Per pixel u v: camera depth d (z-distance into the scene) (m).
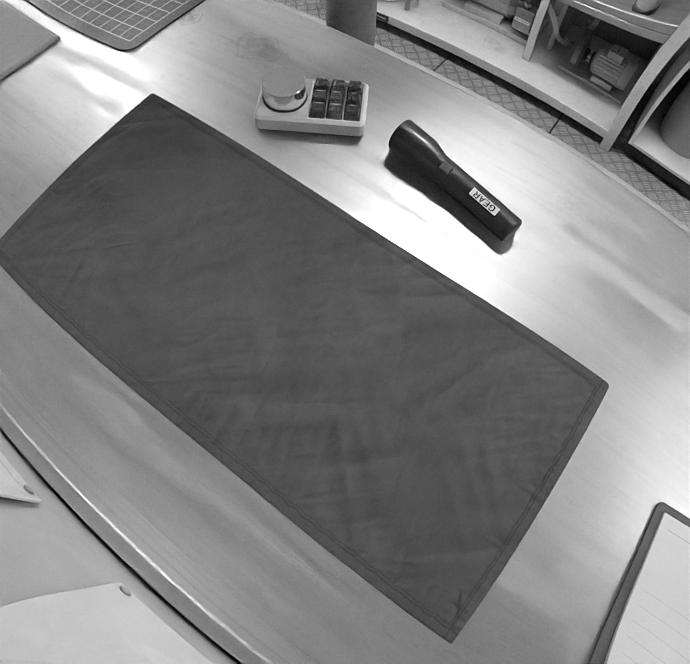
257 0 0.629
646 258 0.473
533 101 1.731
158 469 0.400
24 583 0.186
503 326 0.444
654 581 0.353
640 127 1.478
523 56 1.687
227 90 0.558
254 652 0.280
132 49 0.594
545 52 1.723
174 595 0.293
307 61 0.576
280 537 0.380
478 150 0.522
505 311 0.451
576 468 0.397
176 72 0.573
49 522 0.270
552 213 0.492
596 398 0.418
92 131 0.539
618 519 0.380
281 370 0.430
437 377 0.427
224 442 0.407
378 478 0.395
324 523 0.383
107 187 0.506
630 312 0.450
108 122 0.544
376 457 0.401
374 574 0.369
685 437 0.403
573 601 0.356
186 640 0.263
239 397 0.421
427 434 0.408
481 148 0.523
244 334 0.442
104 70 0.581
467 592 0.362
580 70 1.670
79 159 0.522
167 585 0.295
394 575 0.368
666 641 0.338
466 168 0.513
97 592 0.223
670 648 0.337
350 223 0.487
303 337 0.442
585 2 1.284
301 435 0.409
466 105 0.548
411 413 0.415
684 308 0.452
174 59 0.583
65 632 0.167
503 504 0.387
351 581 0.368
